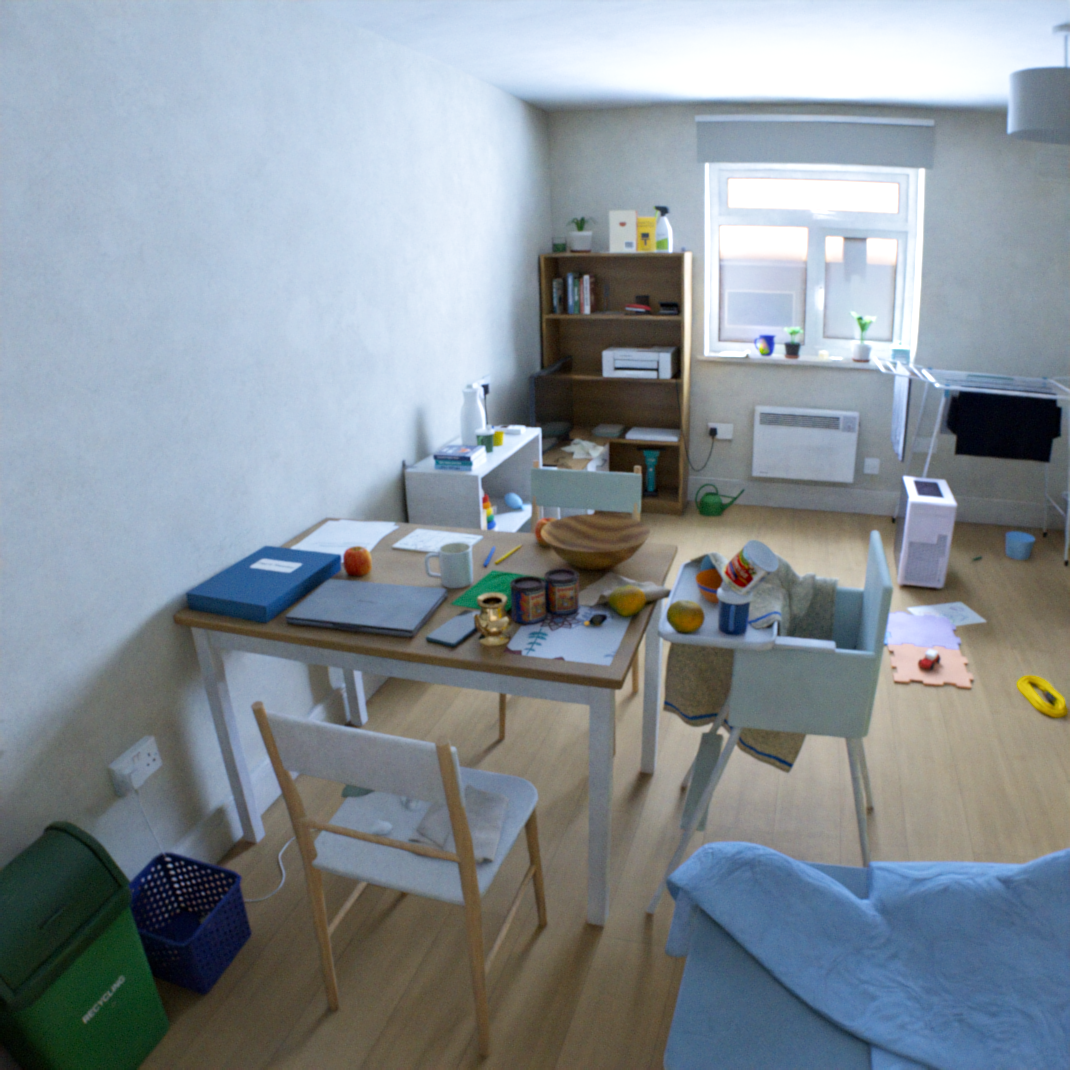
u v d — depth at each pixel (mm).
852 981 732
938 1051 634
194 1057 1471
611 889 1972
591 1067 1472
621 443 4906
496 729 2693
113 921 1348
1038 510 4246
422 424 3186
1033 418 3545
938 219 3902
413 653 1685
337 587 1958
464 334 3503
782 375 4489
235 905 1742
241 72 1875
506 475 3710
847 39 2517
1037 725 2485
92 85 1429
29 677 1473
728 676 2162
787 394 4519
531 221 4224
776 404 4560
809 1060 655
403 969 1736
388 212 2737
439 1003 1642
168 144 1681
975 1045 632
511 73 3261
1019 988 683
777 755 2153
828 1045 668
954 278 3986
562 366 4280
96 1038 1306
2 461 1377
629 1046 1516
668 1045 690
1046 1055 603
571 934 1832
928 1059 628
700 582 1878
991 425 3631
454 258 3320
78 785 1606
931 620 3258
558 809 2289
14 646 1434
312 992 1663
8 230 1311
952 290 4013
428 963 1754
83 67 1395
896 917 797
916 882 825
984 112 3611
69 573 1568
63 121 1381
